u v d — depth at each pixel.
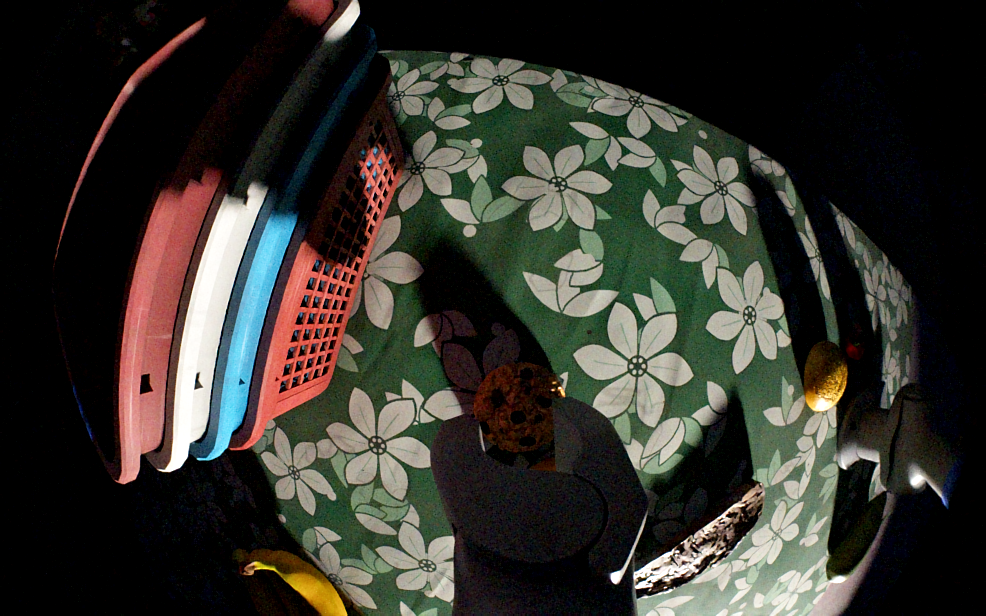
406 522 0.236
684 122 0.251
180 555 0.266
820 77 0.719
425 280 0.263
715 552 0.178
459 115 0.282
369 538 0.238
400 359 0.257
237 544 0.254
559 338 0.242
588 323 0.241
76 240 0.155
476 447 0.129
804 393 0.192
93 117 0.703
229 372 0.121
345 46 0.131
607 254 0.246
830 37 0.496
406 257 0.268
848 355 0.181
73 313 0.118
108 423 0.077
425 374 0.253
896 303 0.171
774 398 0.204
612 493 0.086
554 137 0.265
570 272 0.248
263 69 0.092
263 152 0.107
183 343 0.091
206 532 0.263
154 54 0.128
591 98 0.267
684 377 0.223
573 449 0.139
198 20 0.108
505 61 0.287
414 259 0.267
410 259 0.267
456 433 0.148
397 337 0.260
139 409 0.074
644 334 0.233
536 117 0.271
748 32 0.855
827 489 0.168
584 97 0.268
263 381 0.148
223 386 0.119
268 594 0.197
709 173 0.241
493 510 0.089
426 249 0.267
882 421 0.121
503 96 0.279
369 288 0.269
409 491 0.240
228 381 0.120
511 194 0.263
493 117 0.277
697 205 0.240
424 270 0.264
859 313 0.190
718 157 0.242
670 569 0.184
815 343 0.201
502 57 0.289
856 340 0.169
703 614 0.172
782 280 0.217
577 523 0.077
